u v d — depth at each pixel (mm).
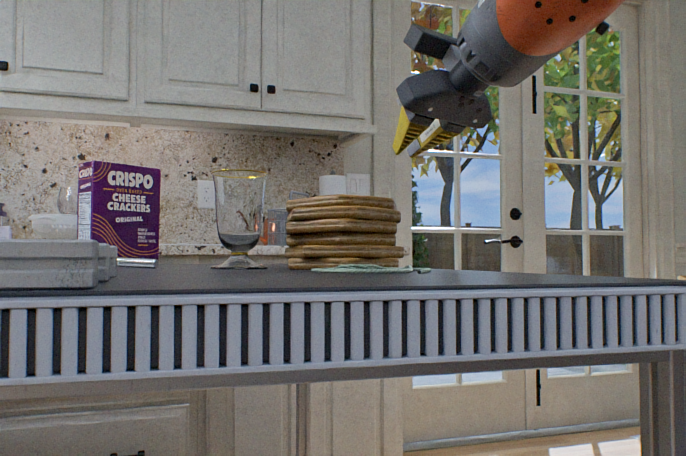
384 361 360
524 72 666
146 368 323
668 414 472
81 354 317
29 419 1653
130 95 2049
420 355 376
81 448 1685
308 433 1661
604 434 2935
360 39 2298
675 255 3161
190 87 2103
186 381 367
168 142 2376
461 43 686
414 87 715
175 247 1768
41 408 1662
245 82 2157
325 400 1923
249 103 2155
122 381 357
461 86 715
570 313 399
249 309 341
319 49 2246
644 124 3217
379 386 1983
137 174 1252
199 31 2110
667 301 422
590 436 2902
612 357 455
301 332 348
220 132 2463
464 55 678
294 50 2216
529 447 2735
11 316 306
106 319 321
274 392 1863
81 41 1988
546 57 649
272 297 343
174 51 2080
